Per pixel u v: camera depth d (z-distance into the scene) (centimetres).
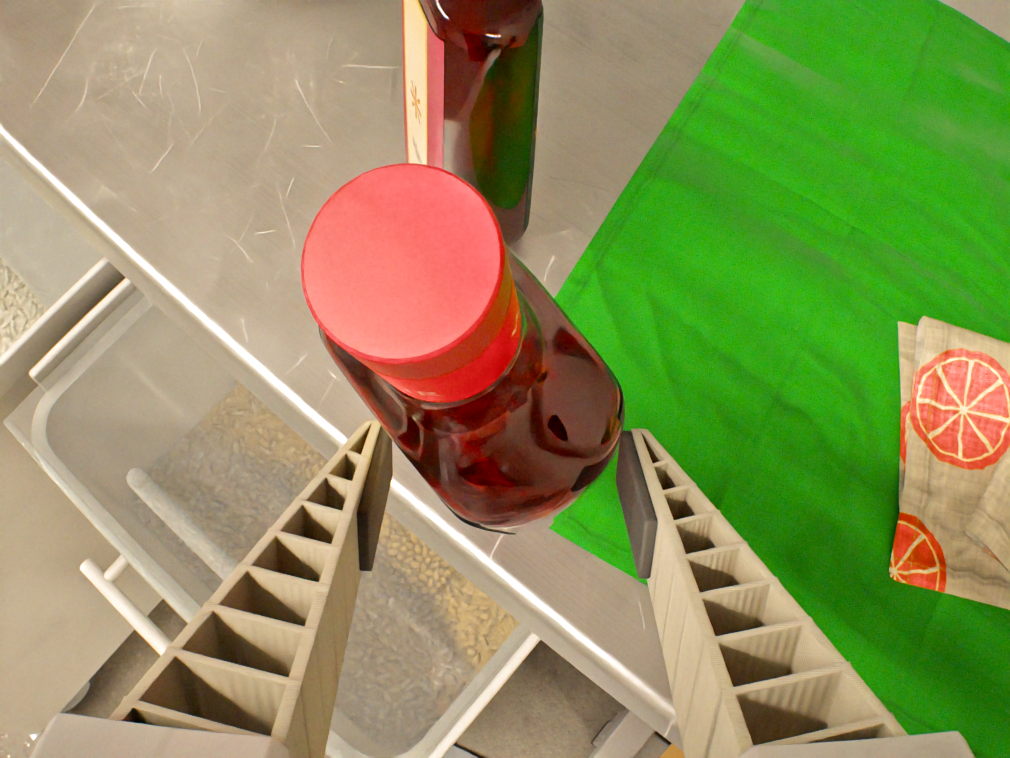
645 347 33.4
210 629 10.3
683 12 41.0
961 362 32.5
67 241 56.7
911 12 42.4
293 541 12.1
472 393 10.9
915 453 31.9
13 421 57.1
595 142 37.3
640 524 13.8
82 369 54.1
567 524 30.5
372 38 39.0
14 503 63.1
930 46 41.6
